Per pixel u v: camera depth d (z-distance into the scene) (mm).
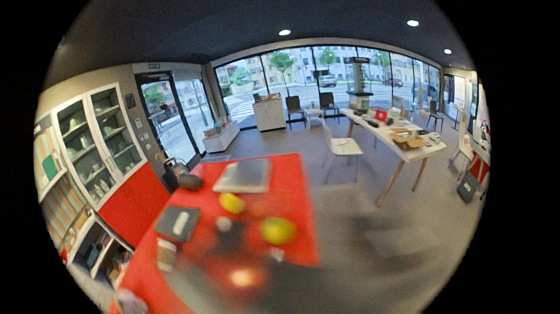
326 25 1710
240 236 59
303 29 2011
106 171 832
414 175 997
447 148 796
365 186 1282
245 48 2923
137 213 946
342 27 1684
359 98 2520
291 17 1451
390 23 799
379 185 1197
